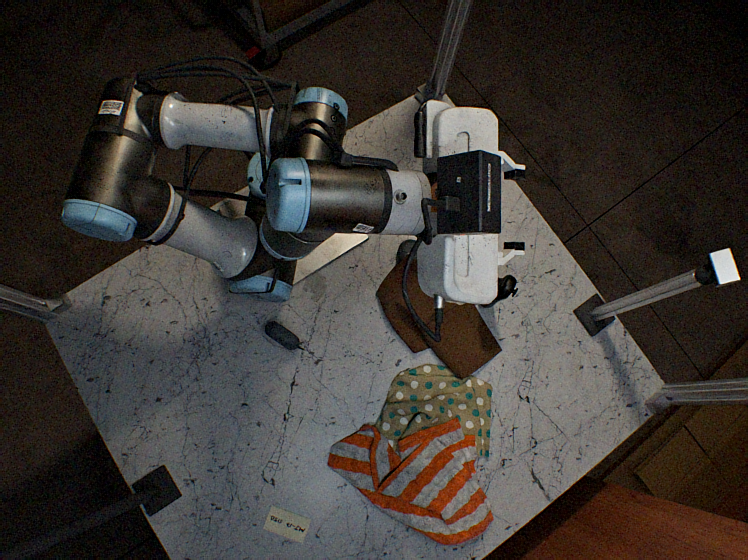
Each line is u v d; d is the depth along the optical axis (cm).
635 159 202.0
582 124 203.9
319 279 85.2
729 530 57.8
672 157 204.2
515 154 197.0
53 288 167.3
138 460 75.1
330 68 199.9
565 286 88.9
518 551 90.9
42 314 75.7
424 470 74.8
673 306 186.4
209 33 199.7
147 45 195.9
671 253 192.2
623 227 193.1
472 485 75.5
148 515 73.1
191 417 77.6
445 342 82.3
